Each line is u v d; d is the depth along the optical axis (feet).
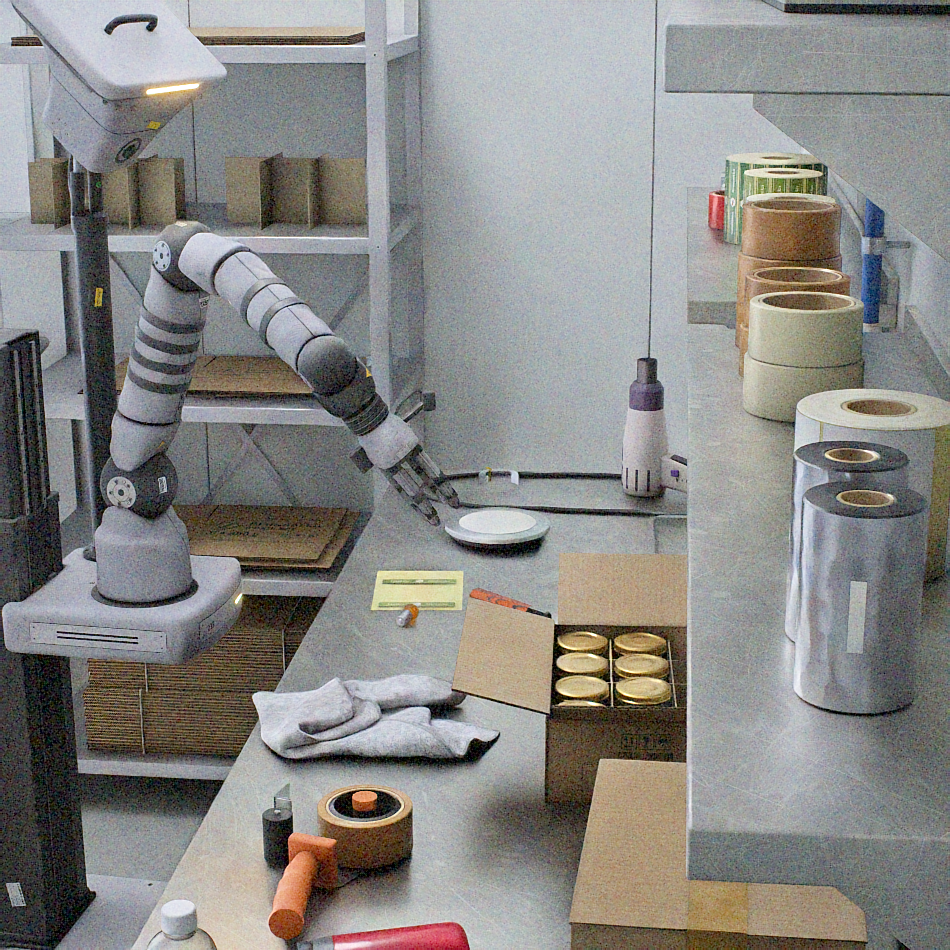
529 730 7.187
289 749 6.946
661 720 6.443
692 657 3.387
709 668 3.335
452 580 8.876
